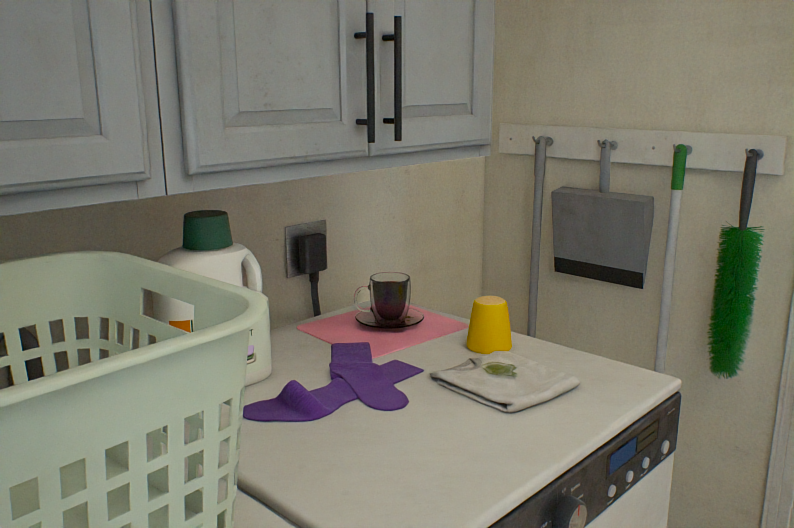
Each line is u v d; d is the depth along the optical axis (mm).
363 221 1729
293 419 1046
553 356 1291
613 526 1094
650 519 1201
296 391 1065
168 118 915
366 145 1147
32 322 892
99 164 840
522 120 1923
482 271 2112
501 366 1199
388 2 1125
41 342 901
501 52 1930
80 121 821
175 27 894
